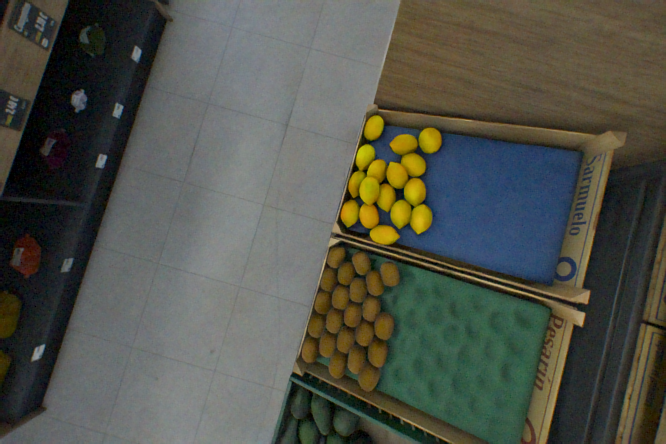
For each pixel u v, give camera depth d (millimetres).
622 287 542
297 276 1314
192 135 1349
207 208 1331
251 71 1366
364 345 507
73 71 1242
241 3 1384
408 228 555
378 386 522
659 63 306
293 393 554
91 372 1290
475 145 538
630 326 515
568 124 464
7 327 1154
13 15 799
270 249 1321
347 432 493
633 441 486
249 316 1304
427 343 515
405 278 544
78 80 1239
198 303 1307
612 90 363
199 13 1381
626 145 478
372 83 1363
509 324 471
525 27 307
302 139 1349
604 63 325
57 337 1264
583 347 577
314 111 1356
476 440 472
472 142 540
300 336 1300
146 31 1265
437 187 551
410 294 525
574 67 343
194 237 1323
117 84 1239
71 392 1286
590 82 360
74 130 1228
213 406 1283
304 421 533
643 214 541
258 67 1367
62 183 1215
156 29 1331
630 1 252
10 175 1217
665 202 535
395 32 368
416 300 528
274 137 1349
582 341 583
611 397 510
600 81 354
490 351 483
